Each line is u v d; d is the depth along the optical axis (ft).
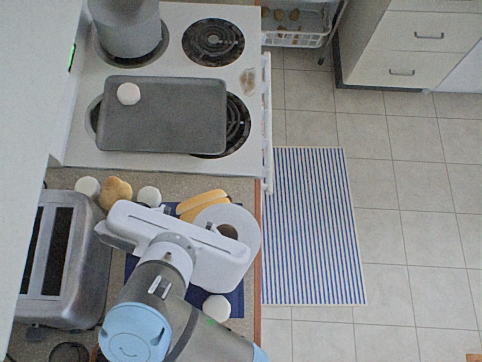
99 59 3.271
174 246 1.288
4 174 0.788
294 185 6.126
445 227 5.906
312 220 5.917
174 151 2.845
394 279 5.618
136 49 3.130
